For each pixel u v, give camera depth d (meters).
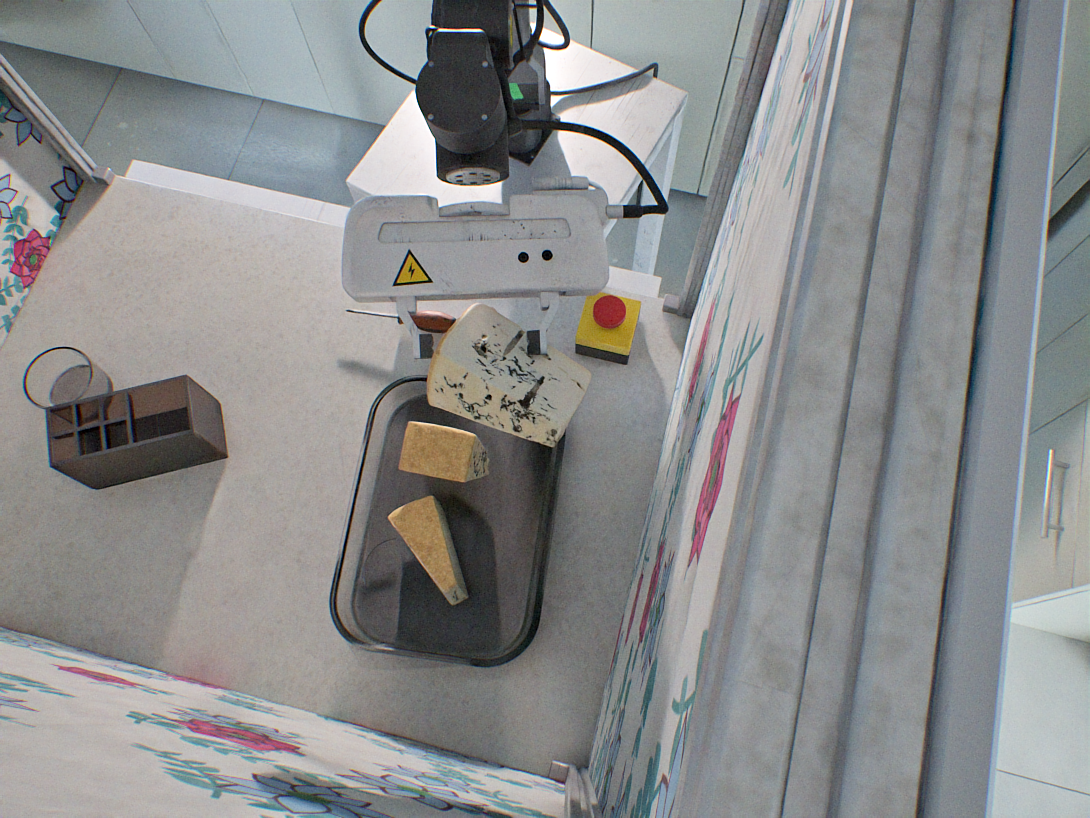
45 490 1.088
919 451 0.092
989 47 0.108
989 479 0.091
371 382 1.130
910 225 0.105
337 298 1.169
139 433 1.087
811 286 0.098
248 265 1.185
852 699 0.085
